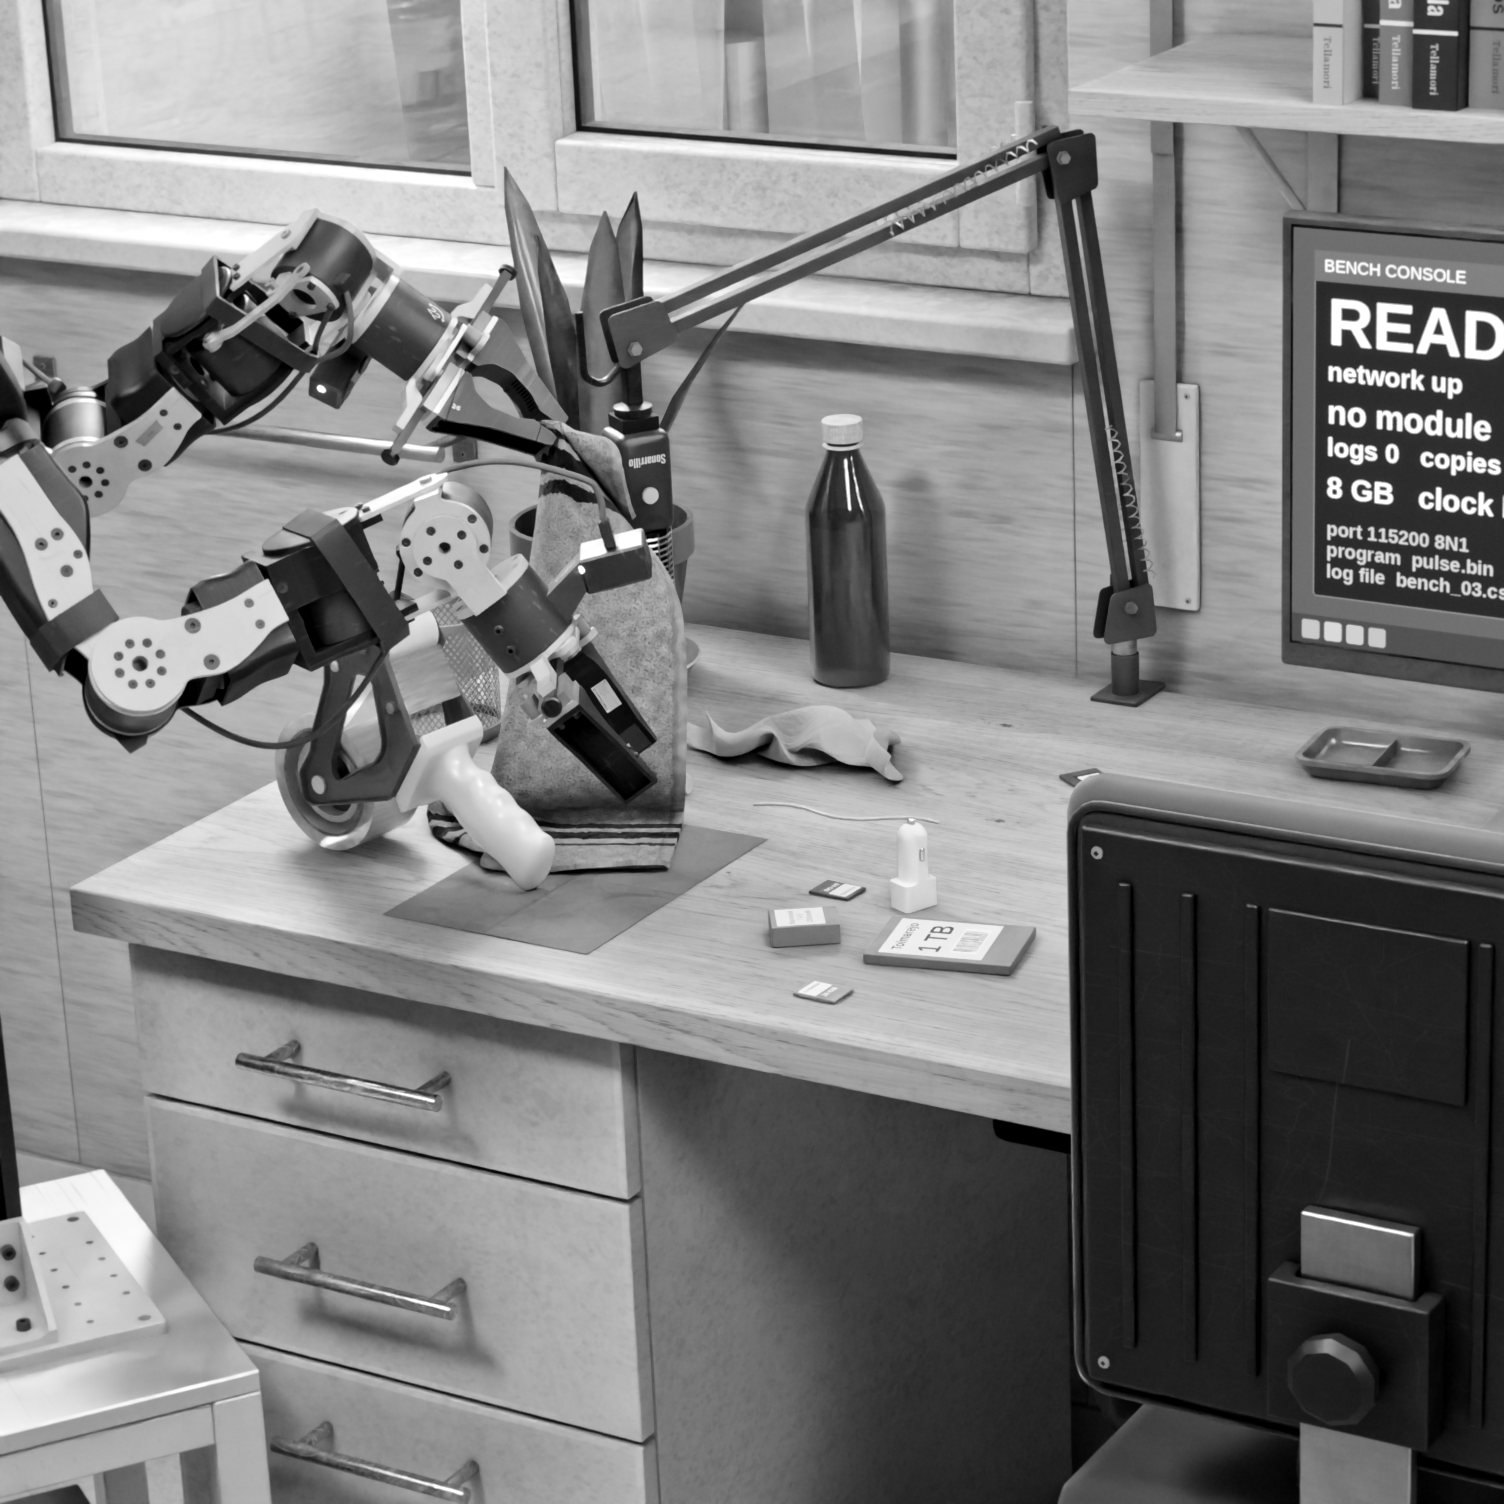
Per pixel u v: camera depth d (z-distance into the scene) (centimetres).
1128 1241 244.5
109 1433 274.6
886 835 293.5
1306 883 231.0
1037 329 313.4
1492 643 282.3
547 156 338.9
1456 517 280.7
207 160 361.3
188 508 370.4
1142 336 315.7
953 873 286.0
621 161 335.4
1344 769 298.9
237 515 367.7
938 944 271.8
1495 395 276.4
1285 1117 236.6
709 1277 287.9
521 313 344.9
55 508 248.4
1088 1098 243.2
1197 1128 239.9
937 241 322.6
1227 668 321.0
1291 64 291.0
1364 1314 234.9
